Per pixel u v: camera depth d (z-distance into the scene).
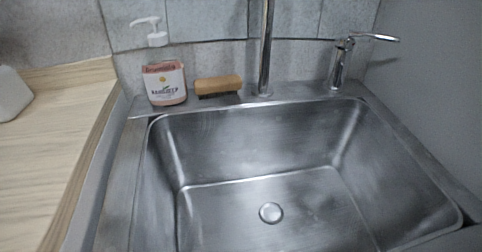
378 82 0.478
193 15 0.359
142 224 0.254
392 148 0.371
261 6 0.370
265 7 0.330
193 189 0.532
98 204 0.272
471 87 0.270
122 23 0.336
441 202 0.269
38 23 0.302
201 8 0.353
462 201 0.253
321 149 0.546
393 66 0.420
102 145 0.314
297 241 0.437
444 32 0.295
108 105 0.349
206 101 0.423
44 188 0.202
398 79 0.412
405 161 0.339
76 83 0.376
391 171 0.377
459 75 0.283
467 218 0.240
